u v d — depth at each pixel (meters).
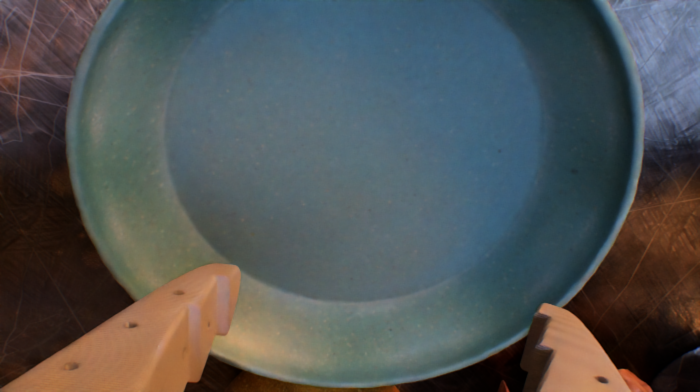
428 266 0.194
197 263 0.184
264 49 0.156
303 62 0.158
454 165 0.176
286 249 0.188
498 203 0.183
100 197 0.159
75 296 0.201
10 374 0.218
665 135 0.180
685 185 0.189
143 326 0.077
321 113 0.166
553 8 0.144
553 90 0.162
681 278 0.208
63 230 0.188
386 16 0.153
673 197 0.191
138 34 0.142
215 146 0.170
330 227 0.185
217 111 0.164
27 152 0.174
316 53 0.157
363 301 0.200
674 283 0.209
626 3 0.160
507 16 0.153
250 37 0.155
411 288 0.198
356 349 0.196
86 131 0.148
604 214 0.166
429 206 0.182
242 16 0.152
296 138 0.169
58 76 0.164
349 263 0.192
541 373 0.085
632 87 0.144
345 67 0.160
